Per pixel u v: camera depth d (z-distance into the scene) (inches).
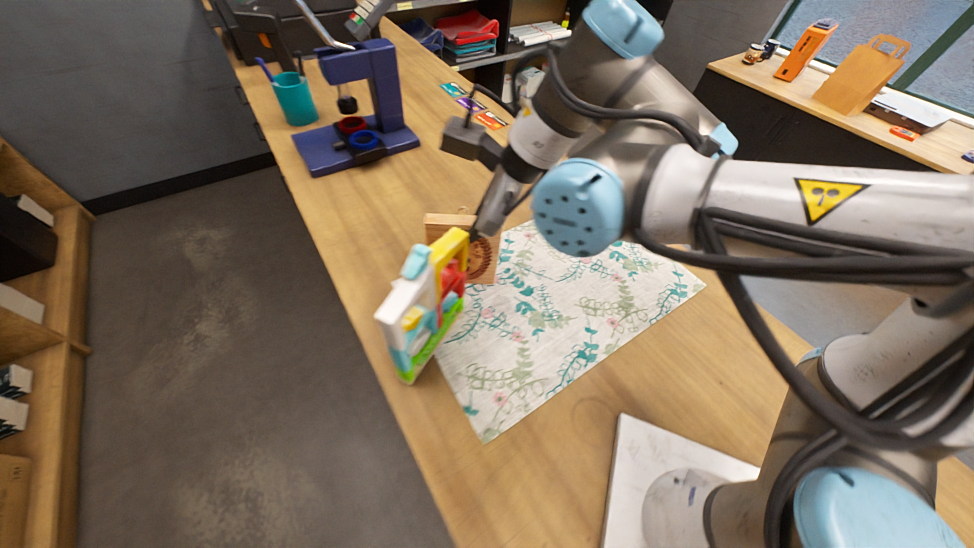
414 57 43.82
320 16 40.41
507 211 12.91
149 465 45.80
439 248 14.07
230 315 60.04
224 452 47.13
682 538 12.44
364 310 20.77
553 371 18.88
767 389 18.81
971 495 16.05
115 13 55.28
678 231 7.30
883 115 69.41
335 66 24.92
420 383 18.19
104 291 61.90
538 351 19.57
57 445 42.77
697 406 18.08
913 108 68.94
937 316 5.10
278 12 34.60
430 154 30.96
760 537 9.60
